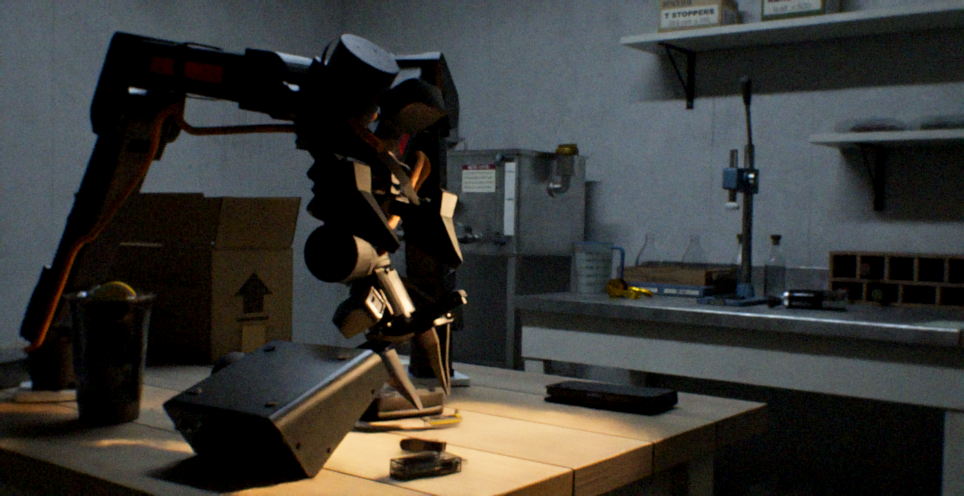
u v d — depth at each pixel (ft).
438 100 2.972
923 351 7.222
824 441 9.880
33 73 10.460
